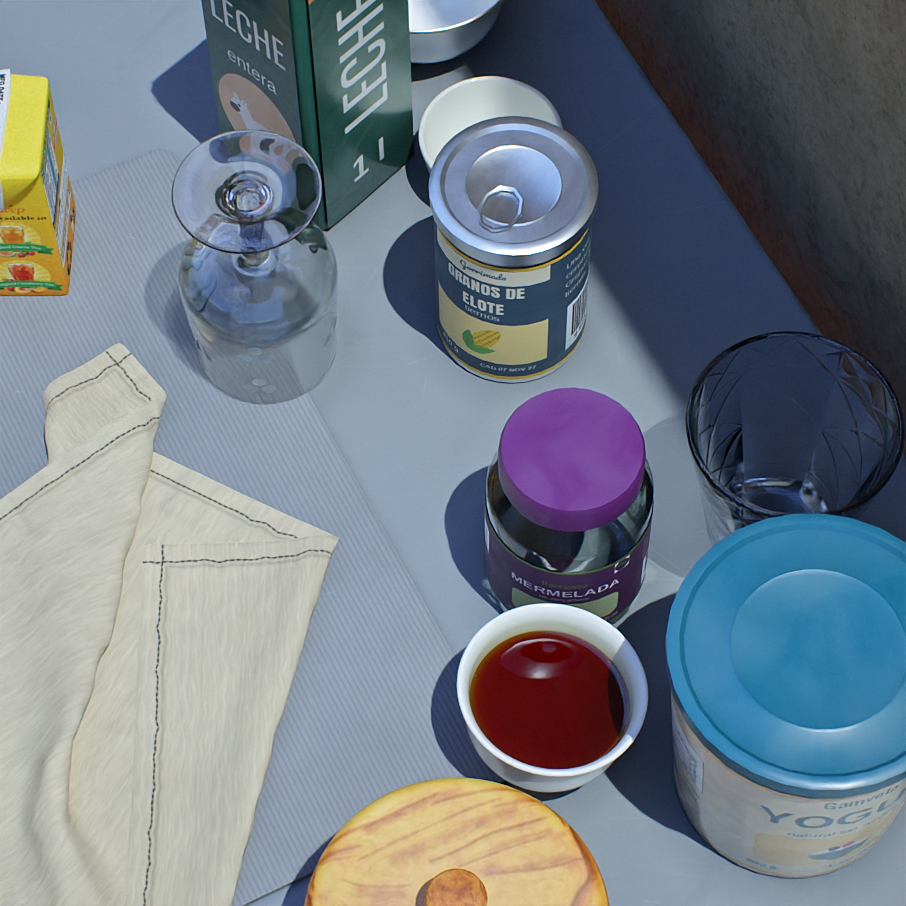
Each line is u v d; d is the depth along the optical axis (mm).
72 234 1274
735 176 1390
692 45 1370
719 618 1040
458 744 1146
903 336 1270
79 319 1259
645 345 1249
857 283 1296
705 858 1121
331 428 1230
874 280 1275
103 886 1108
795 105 1277
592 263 1273
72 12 1356
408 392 1239
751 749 1012
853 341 1331
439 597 1185
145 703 1156
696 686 1026
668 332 1253
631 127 1313
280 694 1150
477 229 1150
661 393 1236
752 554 1054
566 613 1123
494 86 1289
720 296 1262
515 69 1332
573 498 1082
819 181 1288
